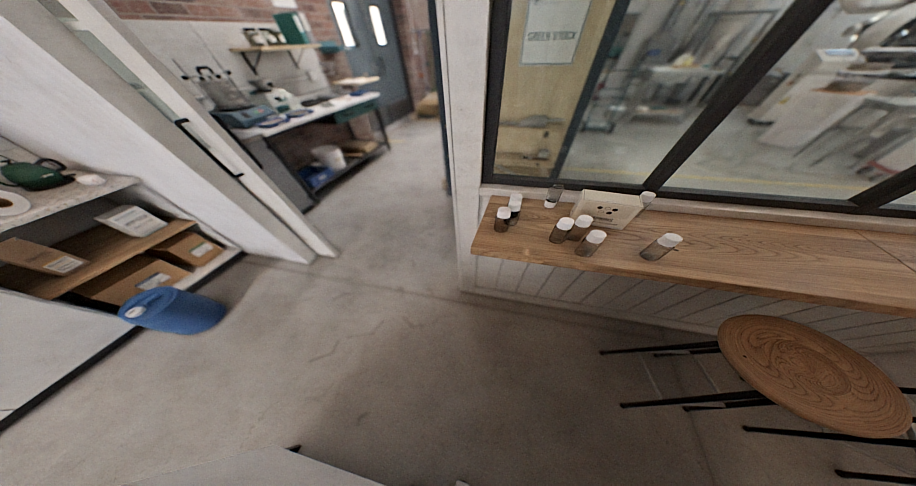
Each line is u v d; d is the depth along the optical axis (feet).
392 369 3.952
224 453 3.204
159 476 1.901
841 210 1.924
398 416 3.460
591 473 2.957
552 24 3.982
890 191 1.731
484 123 1.942
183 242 5.028
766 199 1.986
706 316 3.727
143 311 3.863
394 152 11.400
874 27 10.957
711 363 3.878
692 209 2.105
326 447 3.221
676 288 3.253
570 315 4.606
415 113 15.398
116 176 3.972
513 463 3.047
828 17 13.163
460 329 4.454
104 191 3.663
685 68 12.033
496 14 1.389
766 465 2.966
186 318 4.171
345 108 7.968
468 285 4.785
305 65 8.282
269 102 6.571
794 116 9.851
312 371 3.965
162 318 3.895
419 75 15.758
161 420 3.508
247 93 6.575
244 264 5.930
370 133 12.479
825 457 3.005
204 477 2.034
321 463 2.865
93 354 3.978
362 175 9.588
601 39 4.196
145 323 3.813
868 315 2.839
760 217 2.023
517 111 5.293
